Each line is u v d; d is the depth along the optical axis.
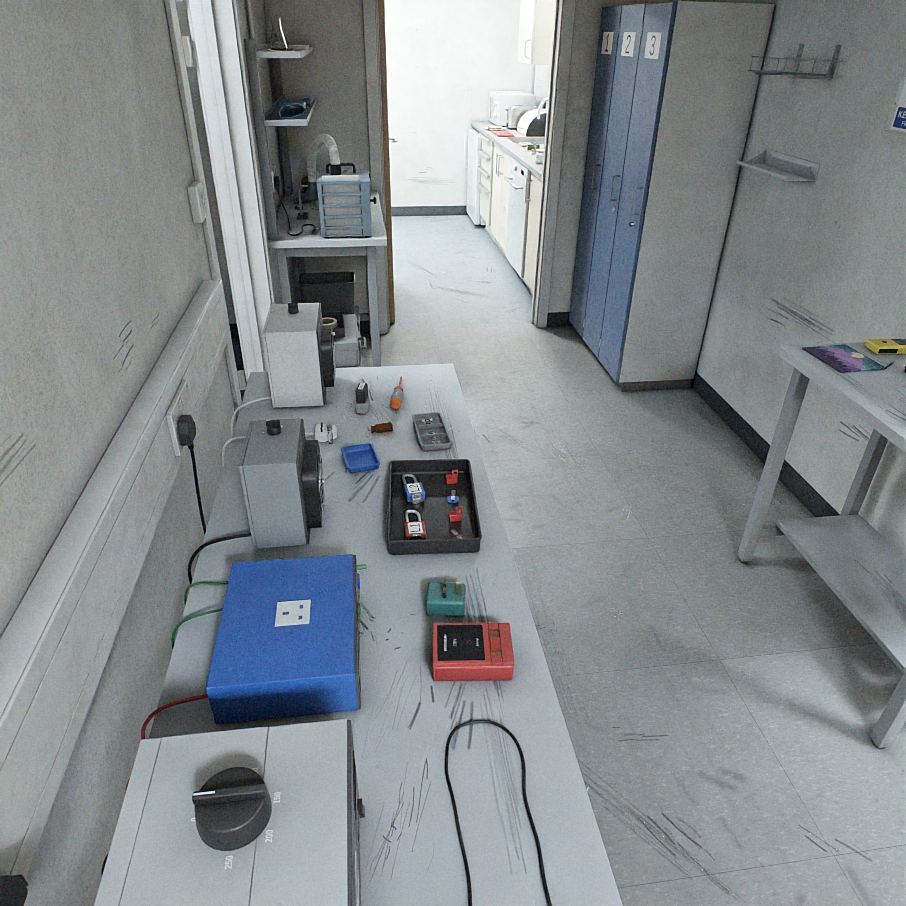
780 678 2.077
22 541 0.788
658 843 1.647
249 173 2.748
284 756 0.728
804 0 2.646
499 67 6.506
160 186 1.428
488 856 0.797
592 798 1.743
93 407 1.016
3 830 0.627
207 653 1.049
